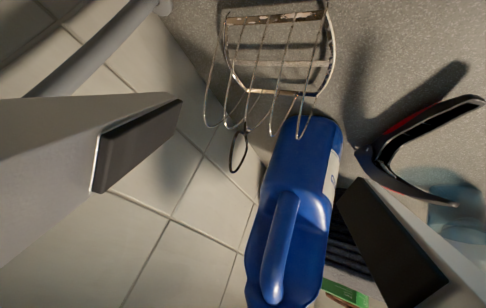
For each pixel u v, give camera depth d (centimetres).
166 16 25.1
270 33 22.0
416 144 28.0
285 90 25.9
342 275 41.8
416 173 32.8
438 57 19.3
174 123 6.5
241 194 43.7
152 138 5.3
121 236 24.4
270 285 21.1
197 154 32.7
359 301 58.2
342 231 40.7
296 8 19.5
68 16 20.2
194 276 34.1
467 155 27.0
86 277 22.2
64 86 17.1
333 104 26.8
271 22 19.8
